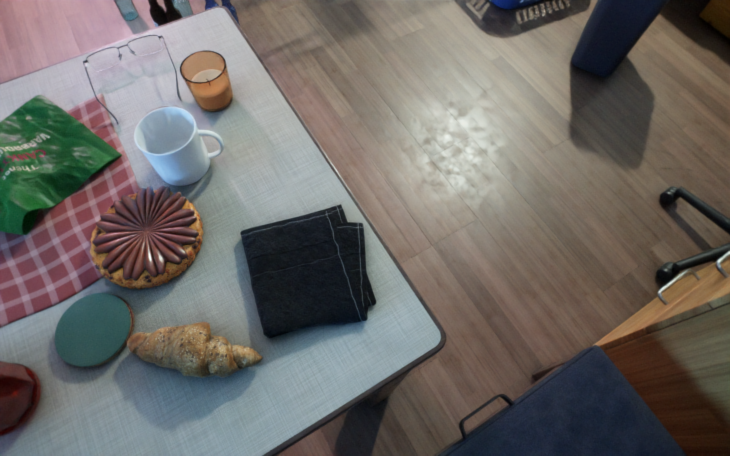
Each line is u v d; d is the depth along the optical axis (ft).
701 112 5.739
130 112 2.401
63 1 6.403
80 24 6.184
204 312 1.904
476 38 6.254
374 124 5.477
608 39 5.430
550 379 2.872
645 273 4.651
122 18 6.260
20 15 6.244
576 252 4.745
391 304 1.944
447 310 4.413
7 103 2.409
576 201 5.044
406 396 4.028
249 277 1.983
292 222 2.058
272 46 6.064
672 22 6.567
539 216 4.939
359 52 6.053
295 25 6.273
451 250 4.718
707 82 6.000
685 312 2.804
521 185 5.124
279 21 6.304
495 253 4.716
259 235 2.013
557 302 4.480
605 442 2.601
